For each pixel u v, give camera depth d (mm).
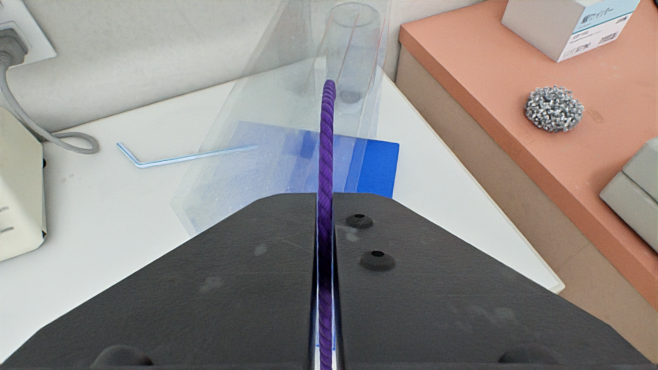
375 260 63
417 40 605
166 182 462
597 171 446
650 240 376
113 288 58
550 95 489
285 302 54
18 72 454
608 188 400
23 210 386
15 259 405
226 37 530
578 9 507
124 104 541
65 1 421
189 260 66
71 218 435
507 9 607
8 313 371
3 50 389
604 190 406
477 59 573
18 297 381
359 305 53
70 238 419
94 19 446
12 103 380
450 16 643
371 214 87
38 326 363
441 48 591
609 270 421
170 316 51
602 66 559
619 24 569
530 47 589
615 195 395
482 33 613
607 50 581
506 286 58
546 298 55
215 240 74
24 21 408
